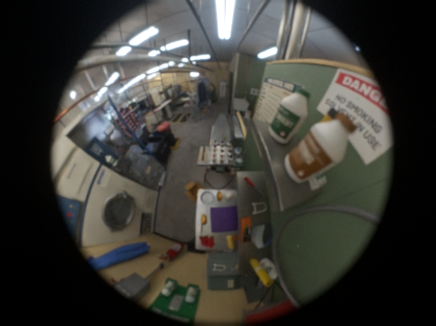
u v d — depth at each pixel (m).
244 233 0.305
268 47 0.588
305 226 0.131
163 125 1.638
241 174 0.565
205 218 0.607
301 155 0.114
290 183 0.143
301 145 0.117
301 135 0.238
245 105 2.657
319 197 0.125
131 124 0.906
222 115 1.676
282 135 0.197
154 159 1.361
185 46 0.721
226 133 1.300
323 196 0.110
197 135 2.621
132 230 0.405
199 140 2.484
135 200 0.701
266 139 0.225
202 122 3.106
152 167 1.288
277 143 0.220
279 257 0.145
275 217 0.335
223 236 0.533
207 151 1.137
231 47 0.967
